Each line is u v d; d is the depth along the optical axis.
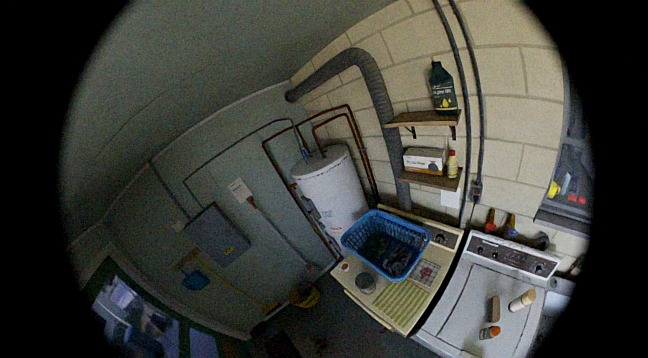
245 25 0.279
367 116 0.929
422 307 0.565
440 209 0.876
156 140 0.560
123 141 0.274
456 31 0.261
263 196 1.345
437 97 0.449
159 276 0.767
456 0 0.157
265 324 1.469
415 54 0.464
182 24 0.128
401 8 0.333
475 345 0.229
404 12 0.341
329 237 1.374
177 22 0.112
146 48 0.102
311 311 1.534
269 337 1.306
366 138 1.063
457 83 0.411
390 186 1.166
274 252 1.500
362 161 1.202
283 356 1.047
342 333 1.181
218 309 1.158
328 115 1.209
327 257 1.968
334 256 1.955
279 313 1.612
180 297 0.891
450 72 0.404
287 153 1.406
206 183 1.030
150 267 0.713
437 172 0.654
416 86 0.572
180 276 0.913
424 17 0.306
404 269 0.807
